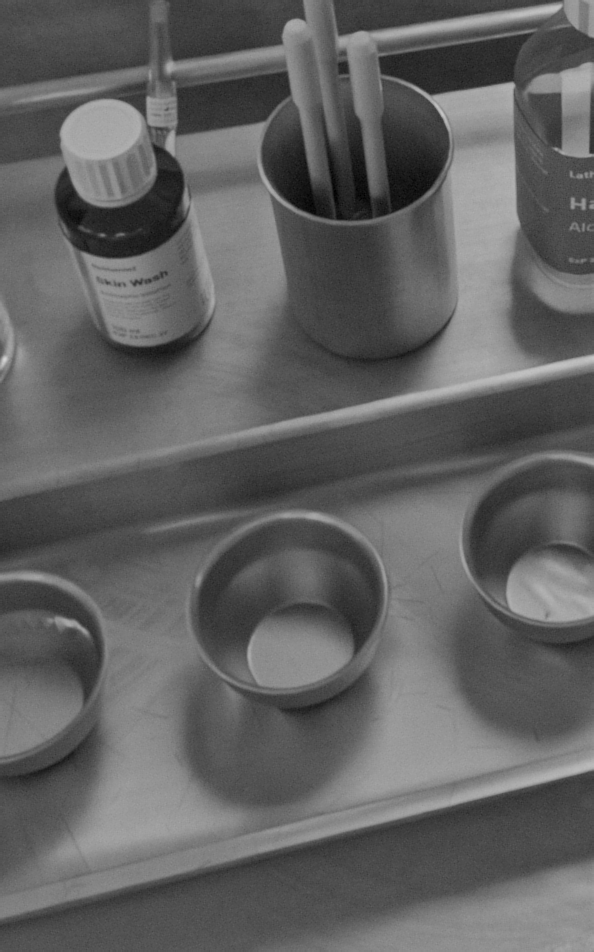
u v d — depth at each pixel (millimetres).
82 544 634
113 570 631
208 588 591
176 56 831
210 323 695
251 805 584
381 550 637
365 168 692
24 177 735
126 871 538
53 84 699
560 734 599
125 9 802
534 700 606
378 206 637
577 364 645
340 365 684
